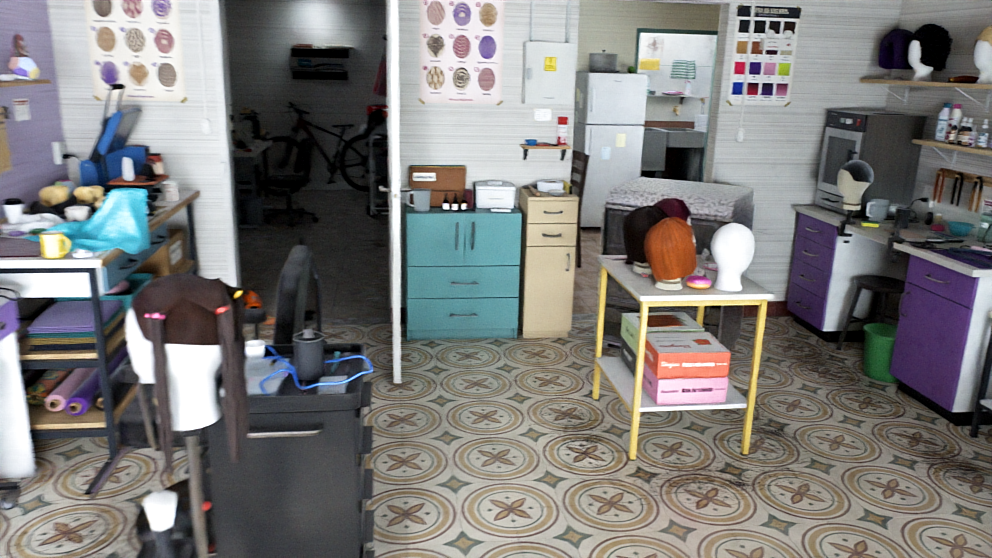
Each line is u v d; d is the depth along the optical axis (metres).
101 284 3.086
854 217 4.739
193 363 1.392
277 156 9.372
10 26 3.822
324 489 2.003
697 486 3.179
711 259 3.772
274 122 9.685
